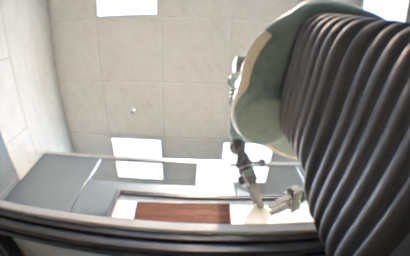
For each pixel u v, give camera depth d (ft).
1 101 4.752
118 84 7.411
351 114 1.119
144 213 2.272
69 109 7.821
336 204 1.134
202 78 7.333
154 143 8.417
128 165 8.901
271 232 1.544
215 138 8.364
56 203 4.946
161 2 6.228
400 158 0.744
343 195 1.093
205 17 6.444
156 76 7.298
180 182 9.327
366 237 0.897
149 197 5.180
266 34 1.822
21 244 1.745
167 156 8.731
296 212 4.901
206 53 6.960
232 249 1.438
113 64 7.093
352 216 1.003
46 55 6.467
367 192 0.928
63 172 5.954
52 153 6.669
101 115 7.938
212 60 7.061
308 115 1.492
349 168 1.059
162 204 2.359
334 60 1.212
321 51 1.329
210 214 2.274
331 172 1.217
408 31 0.820
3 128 4.870
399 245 0.730
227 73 7.242
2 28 4.461
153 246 1.429
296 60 1.691
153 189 5.690
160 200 5.121
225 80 7.350
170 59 7.045
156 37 6.721
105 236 1.494
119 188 5.629
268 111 2.007
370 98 0.965
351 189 1.059
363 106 1.002
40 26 5.945
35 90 6.109
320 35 1.380
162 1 6.223
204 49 6.902
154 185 5.821
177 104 7.751
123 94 7.577
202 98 7.650
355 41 1.090
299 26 1.721
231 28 6.588
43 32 6.140
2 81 4.727
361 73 1.037
